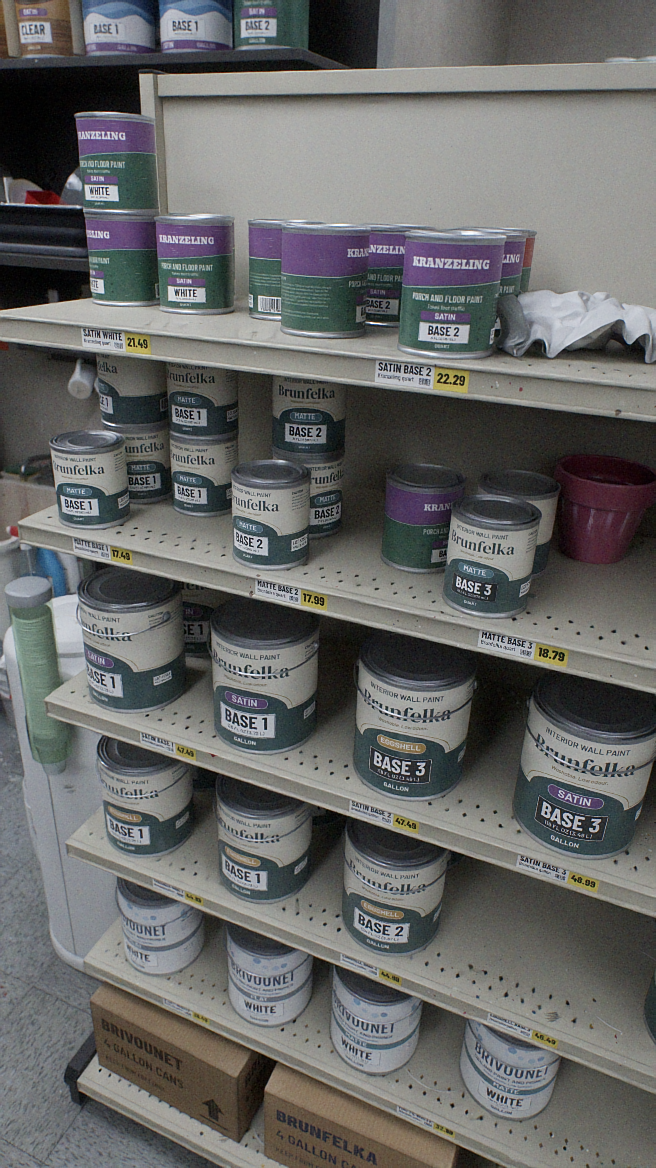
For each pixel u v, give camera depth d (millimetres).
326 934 1294
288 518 1027
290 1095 1436
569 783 992
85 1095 1718
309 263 908
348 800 1135
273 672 1141
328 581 1029
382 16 1937
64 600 1831
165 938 1528
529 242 1020
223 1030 1501
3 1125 1684
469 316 826
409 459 1340
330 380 885
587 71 1017
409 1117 1371
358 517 1240
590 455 1149
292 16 1680
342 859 1442
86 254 2116
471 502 970
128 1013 1569
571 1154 1300
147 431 1216
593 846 1023
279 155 1228
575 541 1101
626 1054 1127
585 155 1064
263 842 1285
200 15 1742
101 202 1082
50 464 2928
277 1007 1459
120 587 1276
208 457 1179
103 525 1163
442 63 2399
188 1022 1556
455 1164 1479
